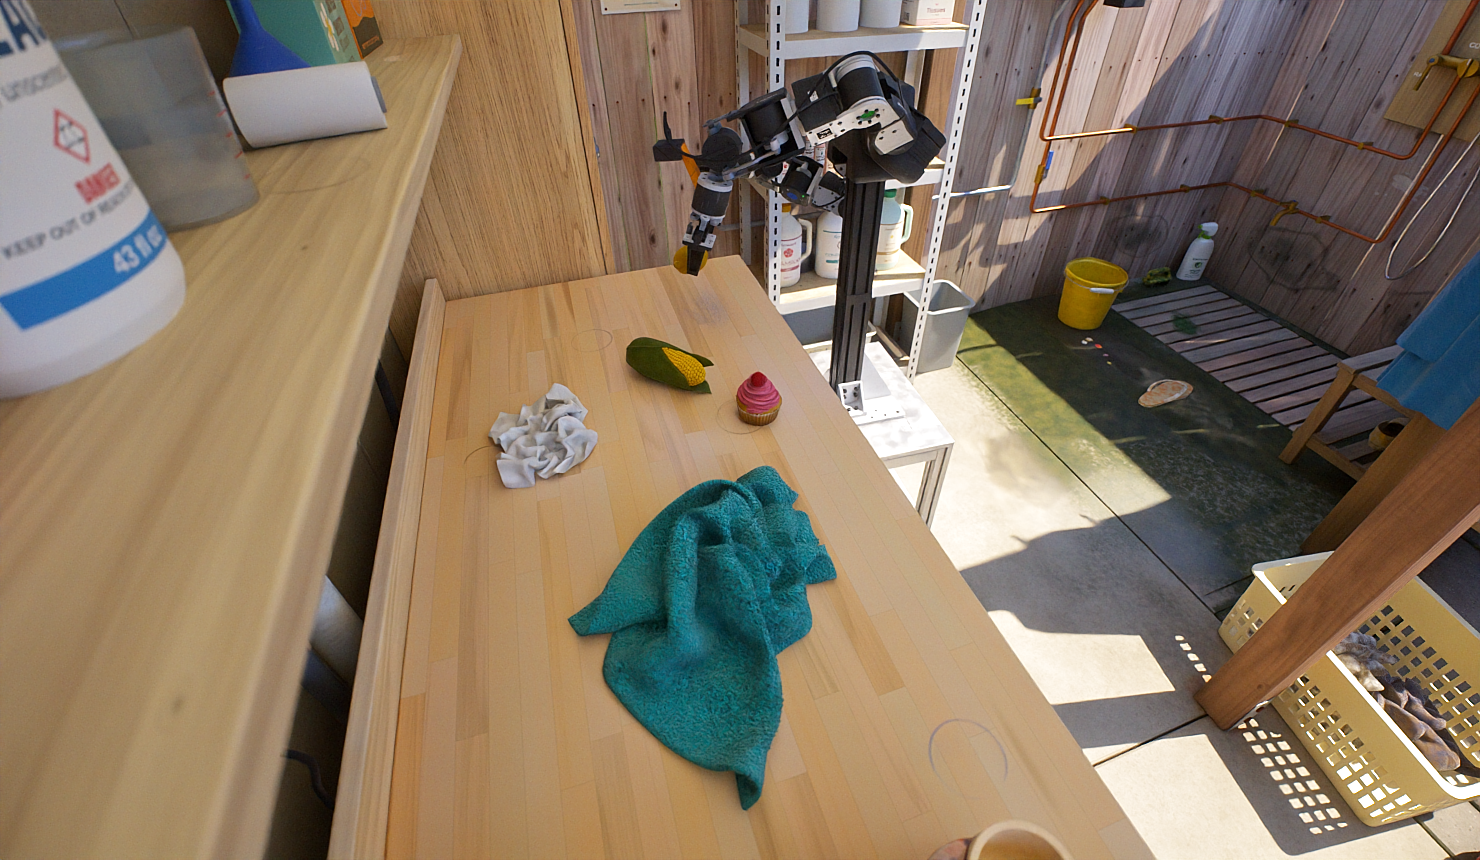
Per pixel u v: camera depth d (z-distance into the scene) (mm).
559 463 798
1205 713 1419
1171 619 1607
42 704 137
